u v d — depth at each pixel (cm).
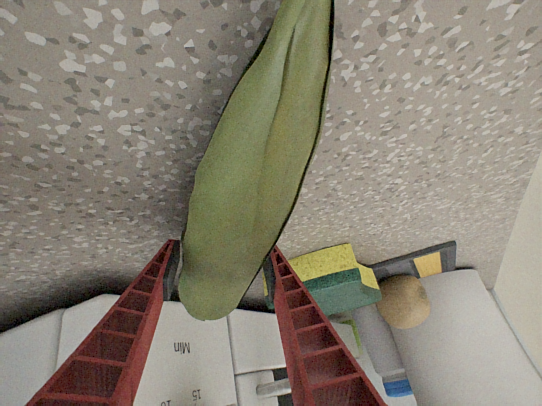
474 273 39.3
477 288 38.0
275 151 8.5
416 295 32.1
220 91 10.0
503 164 18.1
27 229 14.5
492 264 41.2
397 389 44.8
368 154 14.6
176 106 10.2
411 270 34.4
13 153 10.7
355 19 8.9
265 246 12.2
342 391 9.0
